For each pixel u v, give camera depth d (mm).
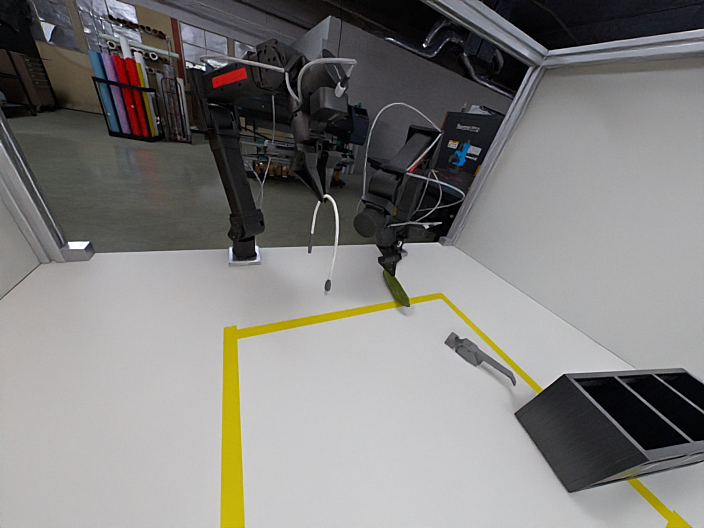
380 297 654
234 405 352
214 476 283
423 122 6058
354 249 873
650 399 401
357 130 4012
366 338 517
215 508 262
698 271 525
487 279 885
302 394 387
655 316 583
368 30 4769
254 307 528
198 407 341
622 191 623
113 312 445
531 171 812
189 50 5905
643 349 603
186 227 2085
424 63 5240
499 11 5380
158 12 5337
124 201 2262
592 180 675
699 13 4382
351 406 386
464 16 572
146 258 595
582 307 707
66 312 425
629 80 604
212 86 471
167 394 347
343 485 300
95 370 355
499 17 607
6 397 307
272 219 2603
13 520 229
